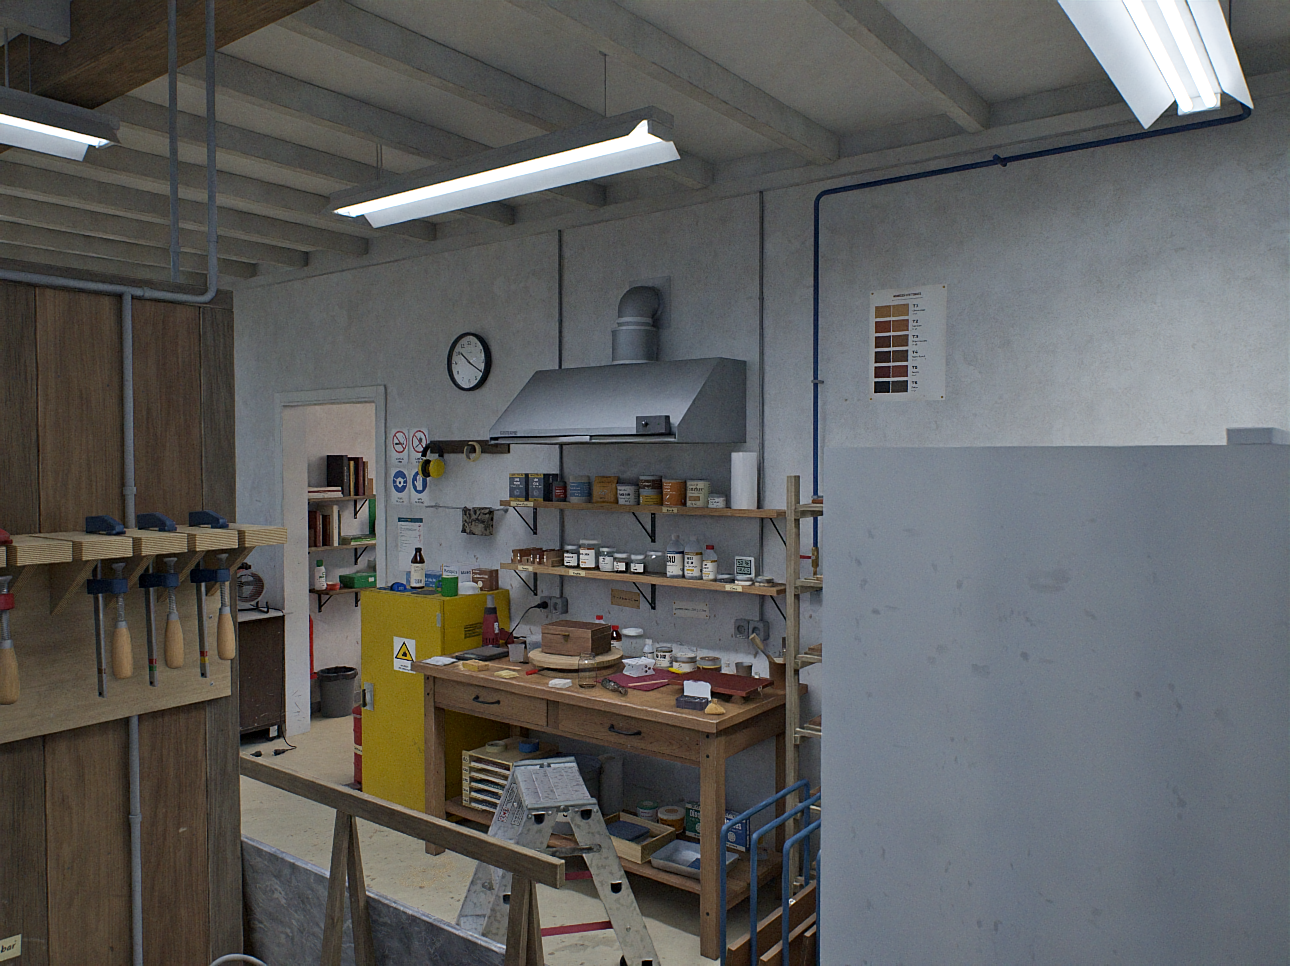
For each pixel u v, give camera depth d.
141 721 1.777
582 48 2.906
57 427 1.655
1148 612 0.893
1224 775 0.863
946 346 3.480
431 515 5.182
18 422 1.607
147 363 1.776
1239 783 0.855
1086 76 3.125
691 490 3.995
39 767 1.640
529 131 3.652
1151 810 0.894
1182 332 3.028
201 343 1.858
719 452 4.073
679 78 2.861
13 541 1.479
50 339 1.644
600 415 3.882
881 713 1.060
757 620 3.968
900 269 3.577
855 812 1.074
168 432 1.809
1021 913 0.966
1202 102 2.587
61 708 1.646
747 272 3.971
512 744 4.407
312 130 3.635
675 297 4.190
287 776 2.345
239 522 6.323
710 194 4.023
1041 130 3.229
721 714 3.377
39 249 5.672
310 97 3.174
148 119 3.328
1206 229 2.982
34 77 2.727
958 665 0.997
